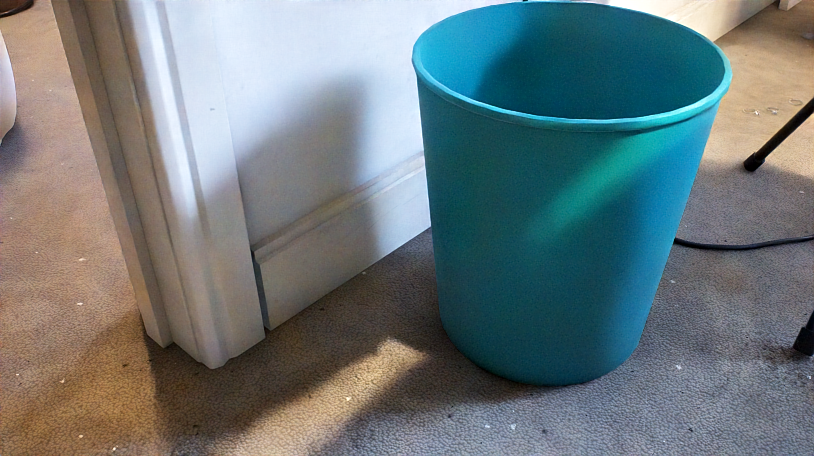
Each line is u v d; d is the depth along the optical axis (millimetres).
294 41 644
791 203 914
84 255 852
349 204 770
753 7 1442
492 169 546
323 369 701
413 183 828
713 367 693
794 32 1382
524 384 681
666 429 635
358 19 690
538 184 536
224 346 702
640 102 697
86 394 679
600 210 545
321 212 745
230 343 705
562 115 746
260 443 632
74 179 991
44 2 1603
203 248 636
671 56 654
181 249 623
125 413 660
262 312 740
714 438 626
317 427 645
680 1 1210
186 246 622
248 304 701
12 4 1537
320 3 649
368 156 777
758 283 791
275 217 710
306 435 638
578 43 707
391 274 815
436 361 707
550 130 505
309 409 662
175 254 636
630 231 566
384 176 799
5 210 932
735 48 1320
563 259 575
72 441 635
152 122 555
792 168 982
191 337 692
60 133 1100
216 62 570
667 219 584
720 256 830
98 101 577
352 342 730
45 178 994
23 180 991
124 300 787
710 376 684
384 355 715
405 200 830
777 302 765
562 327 624
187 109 567
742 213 898
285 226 725
